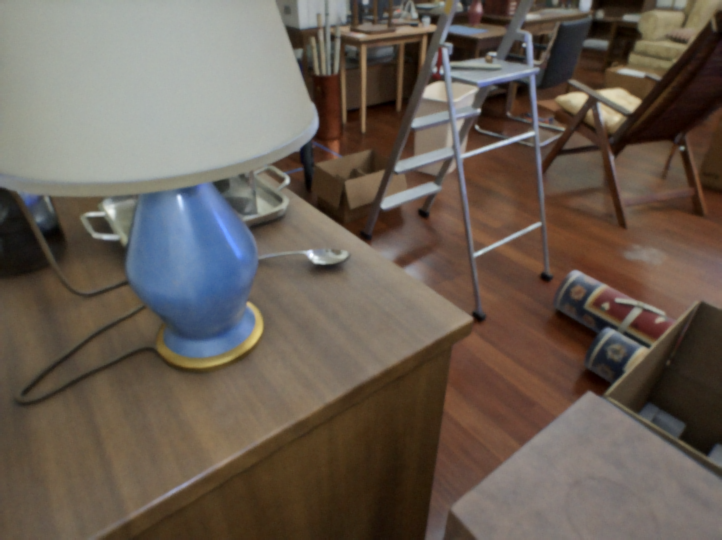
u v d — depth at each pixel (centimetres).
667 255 232.7
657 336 164.2
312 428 46.9
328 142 364.7
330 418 50.7
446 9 155.9
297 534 57.8
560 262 227.8
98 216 73.7
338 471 56.9
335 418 51.3
